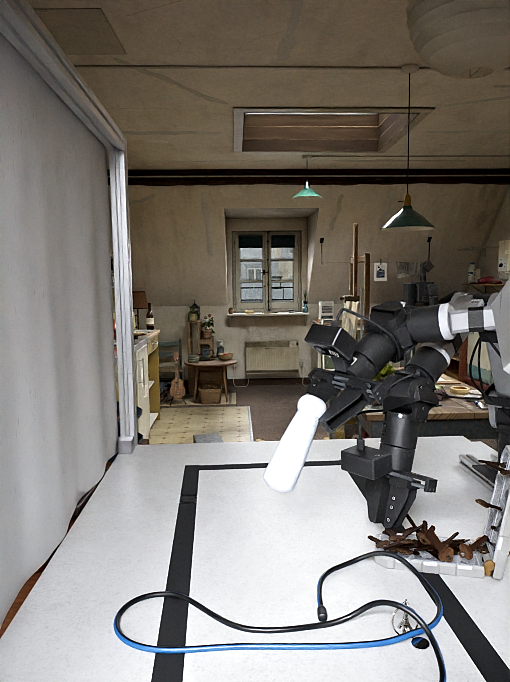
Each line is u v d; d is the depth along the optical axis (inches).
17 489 31.69
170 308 275.74
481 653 26.07
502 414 45.22
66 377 41.24
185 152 190.16
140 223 237.61
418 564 33.22
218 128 160.75
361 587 31.79
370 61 112.62
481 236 250.57
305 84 125.42
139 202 229.64
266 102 137.78
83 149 46.46
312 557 35.29
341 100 136.91
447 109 145.19
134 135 167.36
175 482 48.75
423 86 127.62
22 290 32.33
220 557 35.43
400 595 30.94
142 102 136.69
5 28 28.50
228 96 132.98
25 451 32.68
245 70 116.67
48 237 36.90
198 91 129.23
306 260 276.16
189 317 257.07
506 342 7.14
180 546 36.95
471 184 229.75
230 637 27.47
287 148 187.25
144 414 174.89
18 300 31.87
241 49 106.06
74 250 44.02
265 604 30.23
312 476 49.85
